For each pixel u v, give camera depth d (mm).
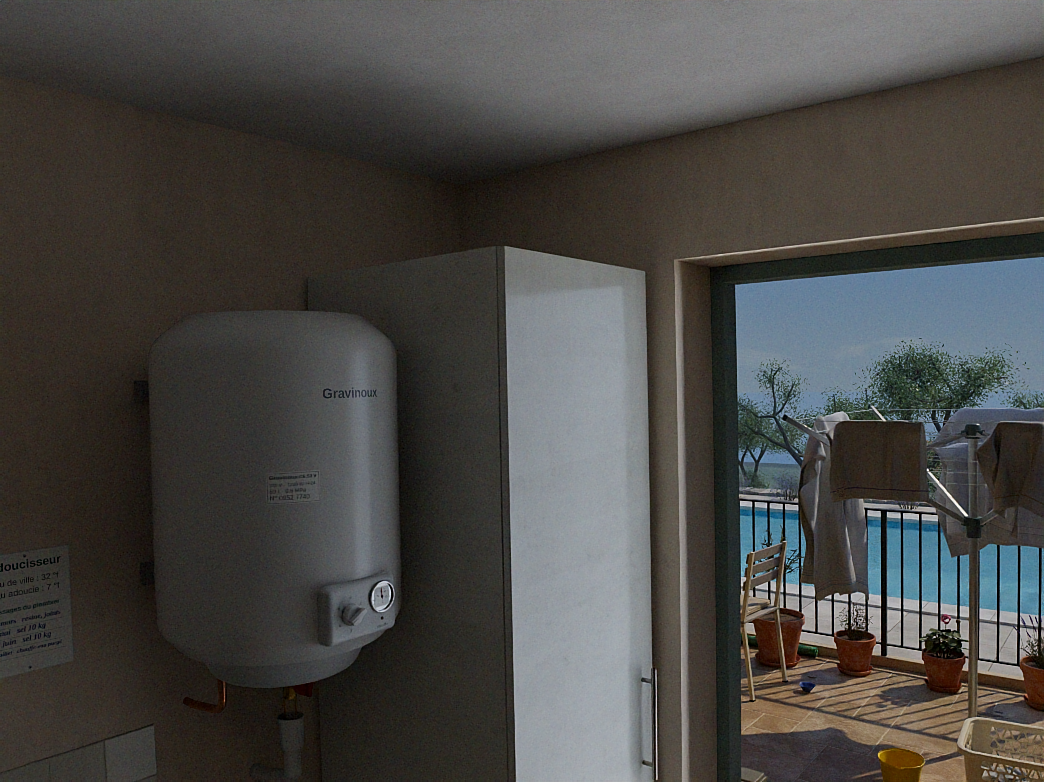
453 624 1559
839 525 4006
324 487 1325
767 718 4339
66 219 1435
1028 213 1383
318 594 1314
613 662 1725
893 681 4796
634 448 1799
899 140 1517
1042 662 4291
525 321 1507
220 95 1495
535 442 1526
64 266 1433
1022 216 1389
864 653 4881
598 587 1683
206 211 1652
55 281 1420
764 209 1690
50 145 1413
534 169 2072
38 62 1302
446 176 2145
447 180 2188
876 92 1541
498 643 1487
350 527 1357
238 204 1710
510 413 1470
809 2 1165
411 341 1617
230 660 1306
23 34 1194
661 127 1758
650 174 1860
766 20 1226
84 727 1443
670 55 1361
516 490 1481
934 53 1352
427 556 1600
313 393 1317
